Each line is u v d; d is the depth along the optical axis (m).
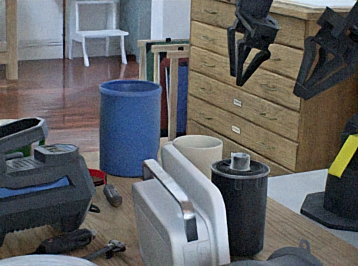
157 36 4.567
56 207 1.109
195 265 0.888
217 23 3.728
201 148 1.259
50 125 4.709
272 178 1.662
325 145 3.261
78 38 6.662
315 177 1.676
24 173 1.083
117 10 7.040
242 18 1.295
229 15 3.622
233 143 3.687
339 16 0.973
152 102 1.398
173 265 0.884
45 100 5.328
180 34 4.561
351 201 1.415
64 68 6.440
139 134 1.397
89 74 6.228
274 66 3.326
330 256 1.107
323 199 1.517
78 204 1.131
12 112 4.985
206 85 3.875
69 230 1.145
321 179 1.664
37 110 5.055
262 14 1.265
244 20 1.281
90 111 5.070
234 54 1.327
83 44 6.585
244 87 3.557
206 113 3.899
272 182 1.636
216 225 0.868
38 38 6.788
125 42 6.962
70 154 1.127
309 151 3.232
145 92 1.382
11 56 5.909
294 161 3.250
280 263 0.800
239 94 3.602
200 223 0.887
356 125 1.461
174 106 4.150
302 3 3.245
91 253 1.069
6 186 1.065
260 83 3.435
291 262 0.803
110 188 1.304
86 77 6.112
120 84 1.474
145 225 0.994
